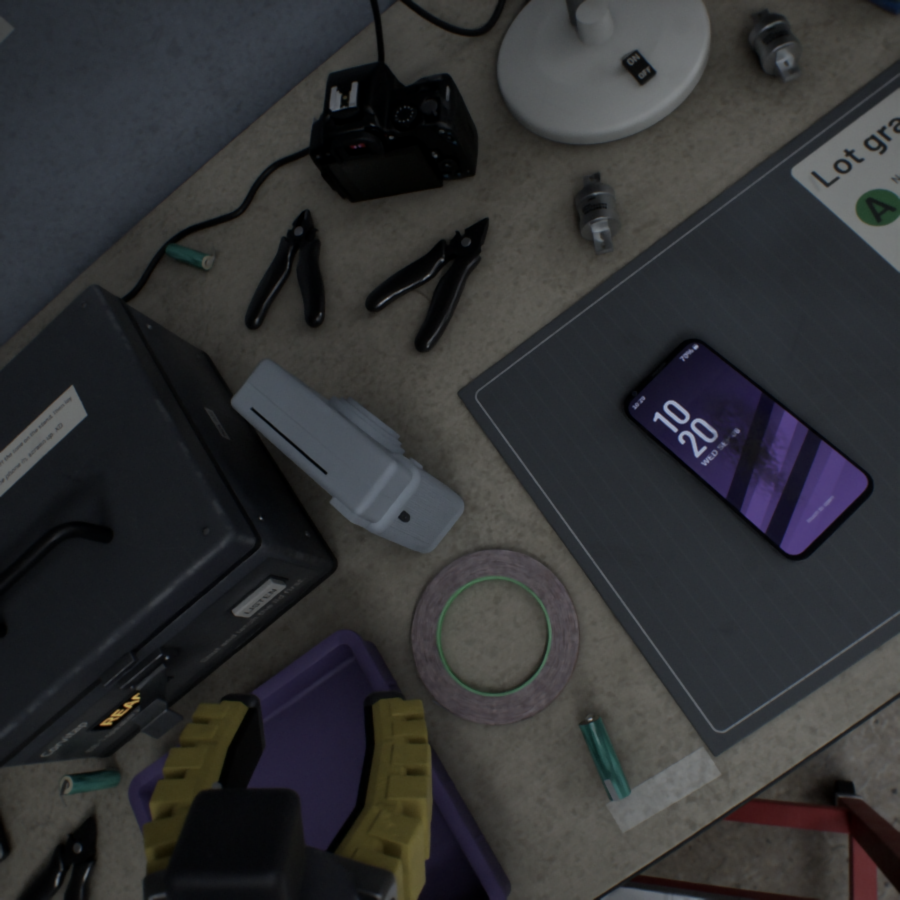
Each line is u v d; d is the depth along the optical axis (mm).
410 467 461
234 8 637
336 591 558
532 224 582
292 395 470
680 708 460
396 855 191
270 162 691
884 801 1147
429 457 560
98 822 576
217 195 703
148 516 461
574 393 532
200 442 492
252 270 664
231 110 713
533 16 606
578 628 489
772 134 535
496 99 624
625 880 446
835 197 505
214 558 443
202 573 448
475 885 470
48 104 615
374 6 602
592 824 460
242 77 693
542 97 583
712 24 574
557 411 533
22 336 746
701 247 528
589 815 462
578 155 584
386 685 486
